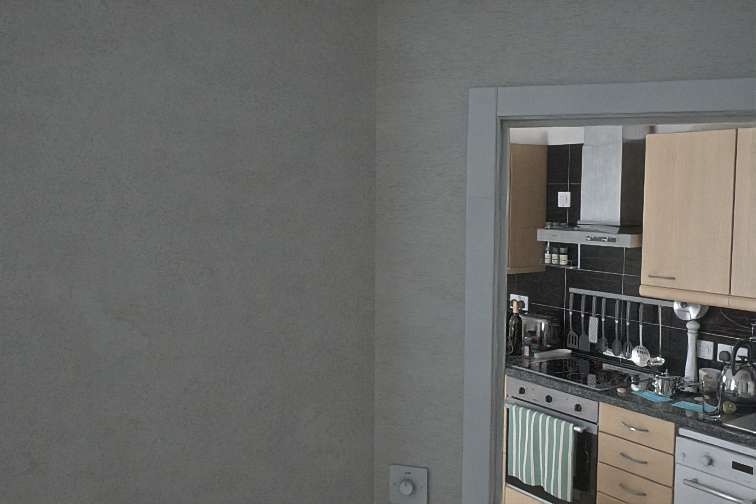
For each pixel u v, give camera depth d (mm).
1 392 1226
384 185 1615
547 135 4472
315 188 1536
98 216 1295
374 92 1602
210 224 1412
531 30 1499
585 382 3661
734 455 2965
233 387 1462
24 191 1225
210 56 1389
